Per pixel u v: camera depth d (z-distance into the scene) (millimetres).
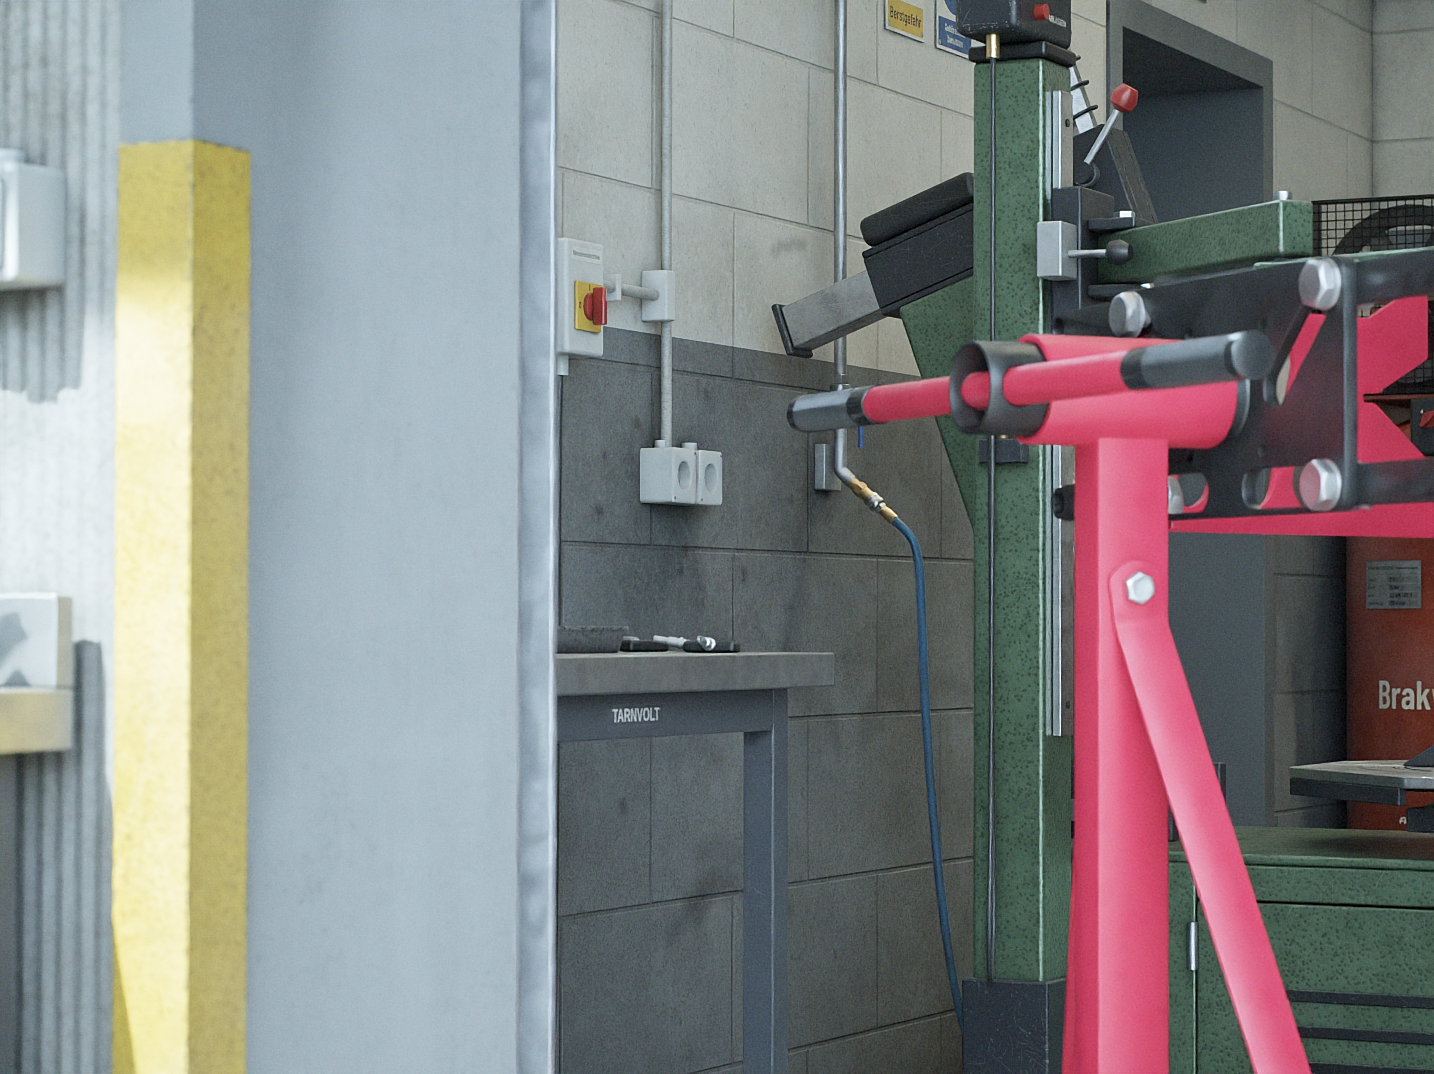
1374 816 7289
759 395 5154
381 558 2402
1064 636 4449
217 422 2227
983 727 4453
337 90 2359
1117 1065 2955
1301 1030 4398
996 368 2907
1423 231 7334
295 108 2314
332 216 2352
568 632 3784
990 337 4388
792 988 5234
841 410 3206
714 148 5033
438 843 2465
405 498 2430
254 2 2273
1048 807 4427
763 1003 4009
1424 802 7185
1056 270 4351
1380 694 7275
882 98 5553
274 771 2286
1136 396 2948
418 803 2442
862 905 5458
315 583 2330
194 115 2213
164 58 2221
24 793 2275
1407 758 7214
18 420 2287
